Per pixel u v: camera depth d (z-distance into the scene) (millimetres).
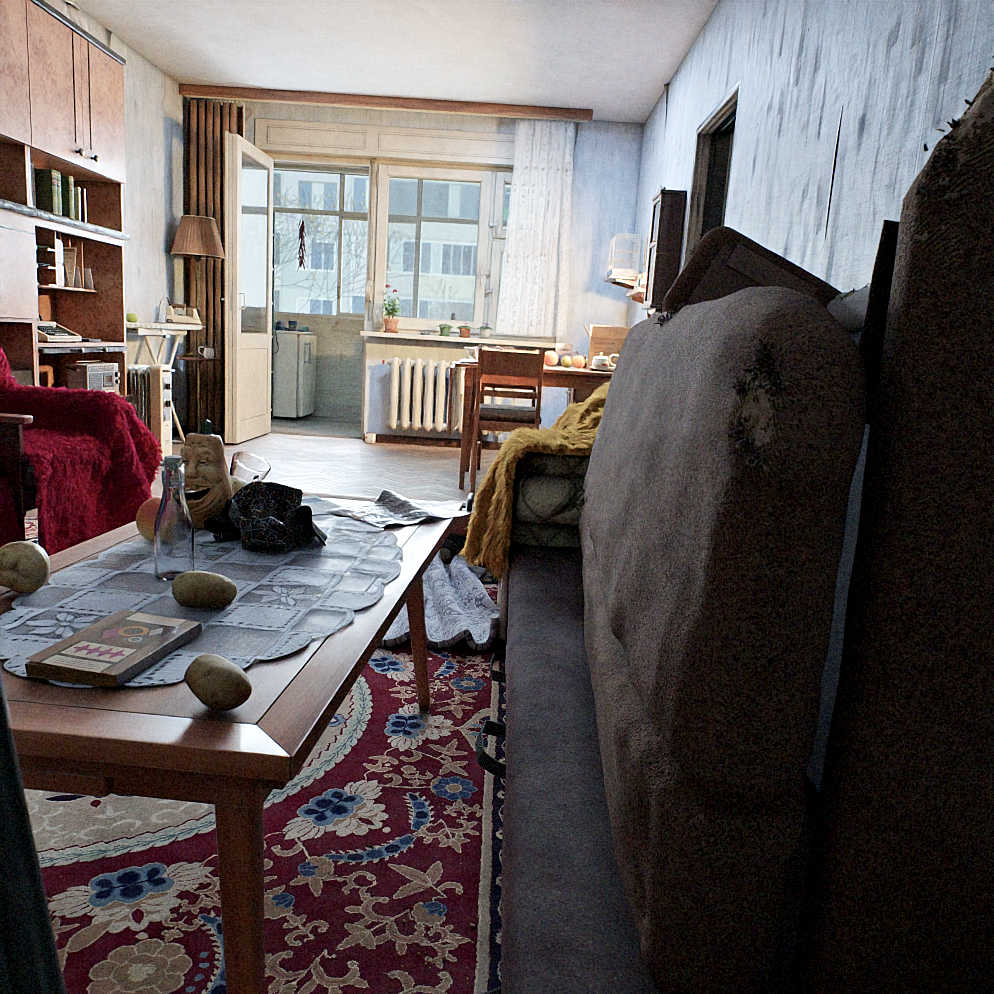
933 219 522
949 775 566
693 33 4509
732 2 3779
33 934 347
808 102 2670
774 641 565
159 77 5777
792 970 711
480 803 1623
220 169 6266
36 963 349
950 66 1783
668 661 648
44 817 1489
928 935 593
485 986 1165
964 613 546
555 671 1328
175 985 1133
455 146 6412
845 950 606
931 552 545
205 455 1529
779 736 579
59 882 1322
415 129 6393
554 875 823
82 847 1412
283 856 1422
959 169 512
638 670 719
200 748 771
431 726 1929
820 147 2535
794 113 2802
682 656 623
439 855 1452
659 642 670
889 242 586
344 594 1234
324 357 8519
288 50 5211
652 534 754
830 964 615
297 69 5585
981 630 545
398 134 6397
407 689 2121
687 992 625
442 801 1621
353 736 1858
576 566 1967
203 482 1526
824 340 558
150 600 1155
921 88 1908
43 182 3891
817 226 2517
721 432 606
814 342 559
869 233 2140
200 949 1200
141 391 4836
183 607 1146
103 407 3107
